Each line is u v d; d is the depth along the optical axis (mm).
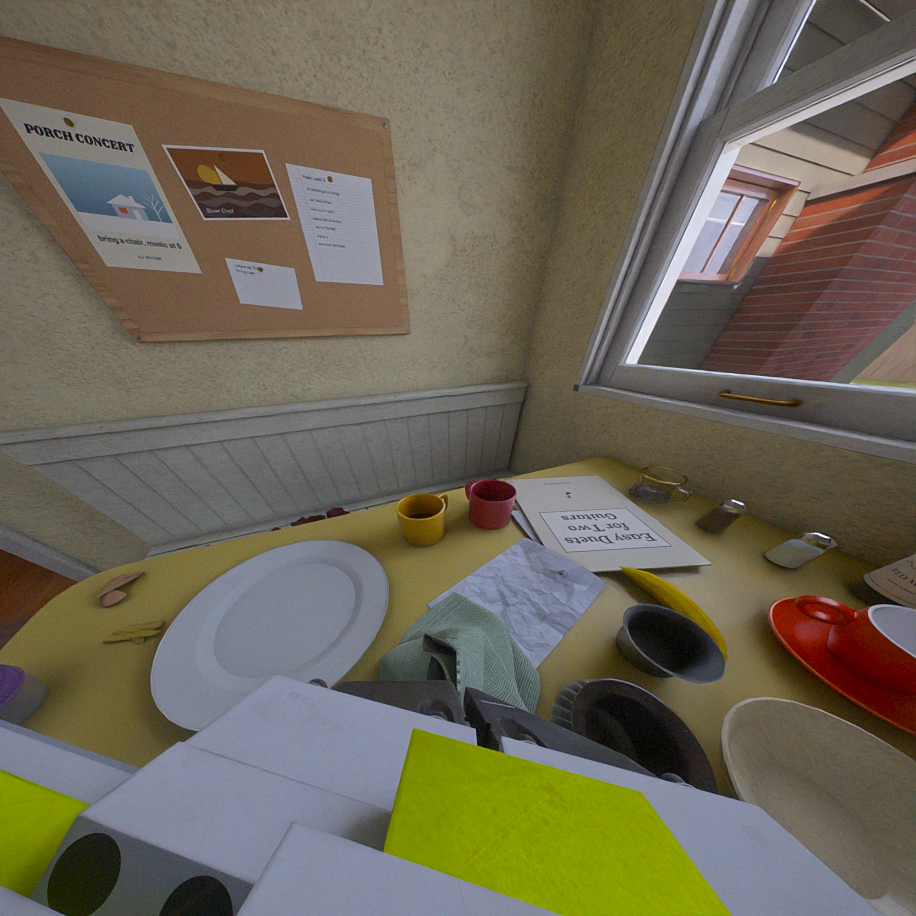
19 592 1123
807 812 196
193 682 273
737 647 303
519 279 738
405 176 532
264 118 425
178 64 381
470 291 714
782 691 266
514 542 459
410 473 1025
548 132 563
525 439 1071
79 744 244
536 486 599
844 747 206
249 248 512
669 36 413
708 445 536
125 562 889
